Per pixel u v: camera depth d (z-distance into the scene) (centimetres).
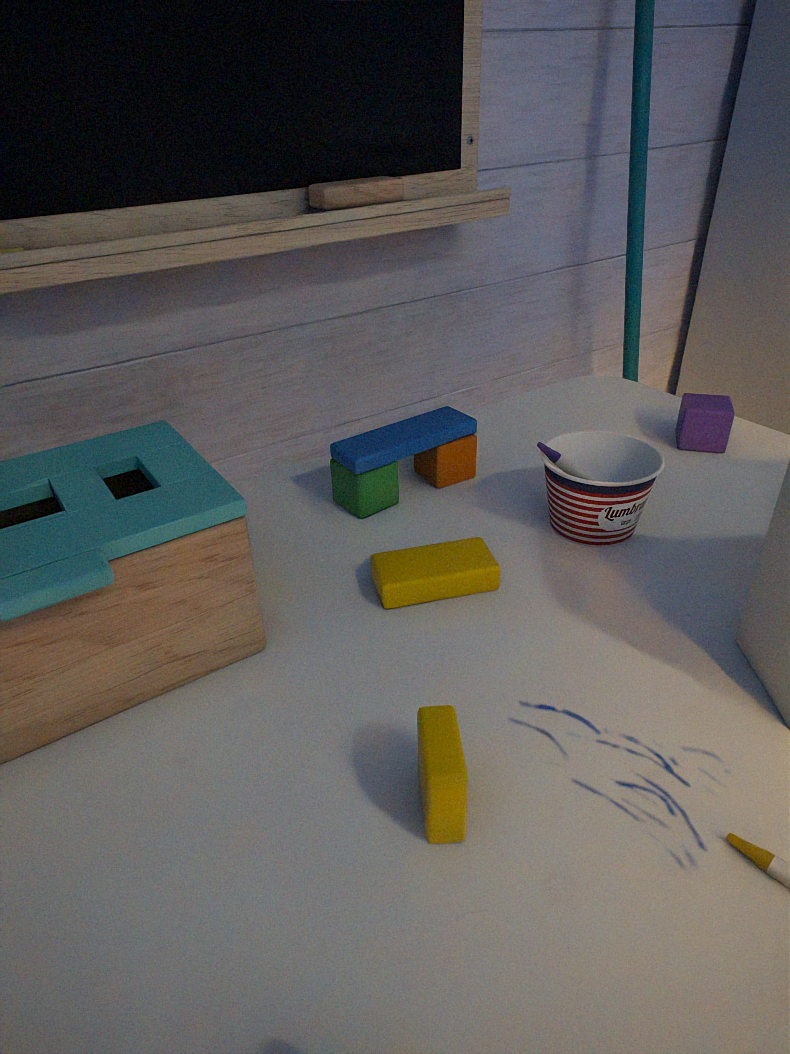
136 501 37.3
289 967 27.5
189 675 40.2
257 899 29.8
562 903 29.2
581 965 27.2
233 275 82.2
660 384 137.2
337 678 40.5
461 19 80.9
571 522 50.3
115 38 64.2
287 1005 26.4
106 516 36.1
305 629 44.2
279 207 78.7
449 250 97.1
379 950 27.9
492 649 42.1
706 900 29.1
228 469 92.9
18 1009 26.7
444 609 45.4
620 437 53.0
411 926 28.6
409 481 60.1
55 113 64.1
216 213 75.4
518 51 90.0
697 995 26.2
